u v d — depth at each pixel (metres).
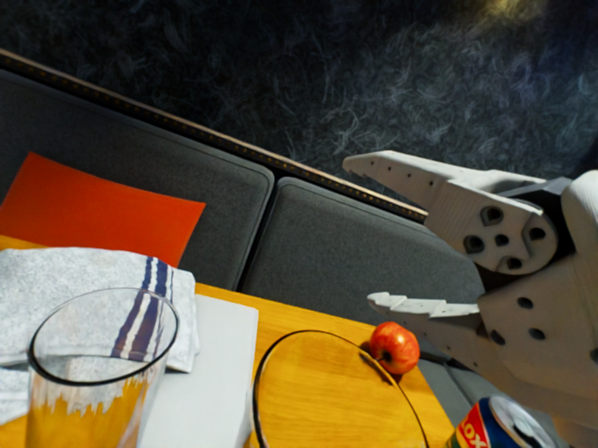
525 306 0.065
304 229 0.692
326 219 0.688
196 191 0.632
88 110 0.561
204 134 0.667
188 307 0.336
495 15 0.720
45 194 0.515
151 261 0.356
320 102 0.752
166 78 0.697
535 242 0.061
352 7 0.683
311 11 0.677
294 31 0.688
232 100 0.729
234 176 0.630
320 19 0.685
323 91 0.743
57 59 0.661
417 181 0.097
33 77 0.603
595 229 0.052
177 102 0.718
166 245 0.566
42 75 0.592
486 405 0.238
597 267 0.053
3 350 0.215
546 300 0.060
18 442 0.183
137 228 0.544
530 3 0.719
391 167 0.106
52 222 0.503
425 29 0.716
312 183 0.749
